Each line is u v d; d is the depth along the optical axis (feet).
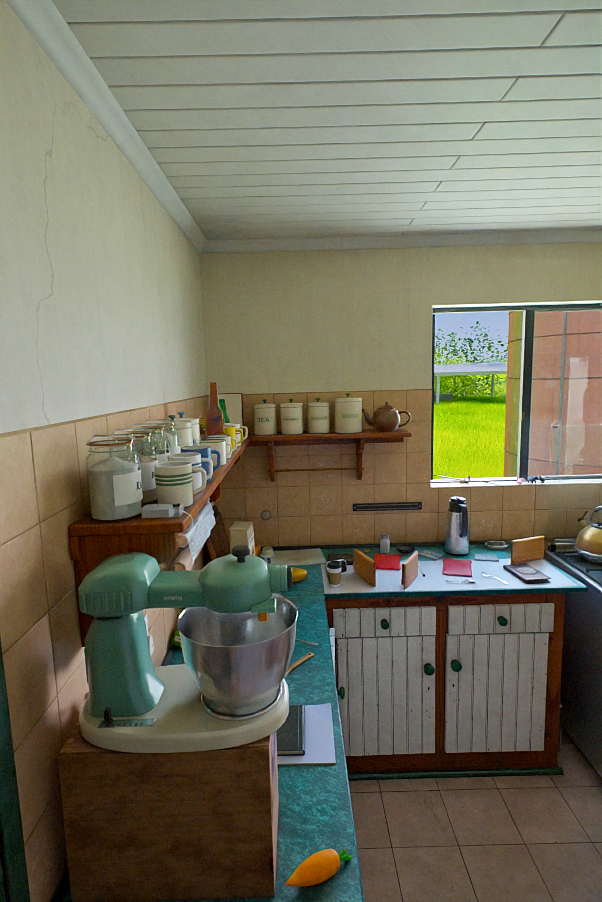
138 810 2.847
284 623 3.262
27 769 2.708
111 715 2.924
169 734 2.769
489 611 7.053
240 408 8.070
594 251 8.185
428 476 8.693
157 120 4.277
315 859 3.012
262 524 8.789
